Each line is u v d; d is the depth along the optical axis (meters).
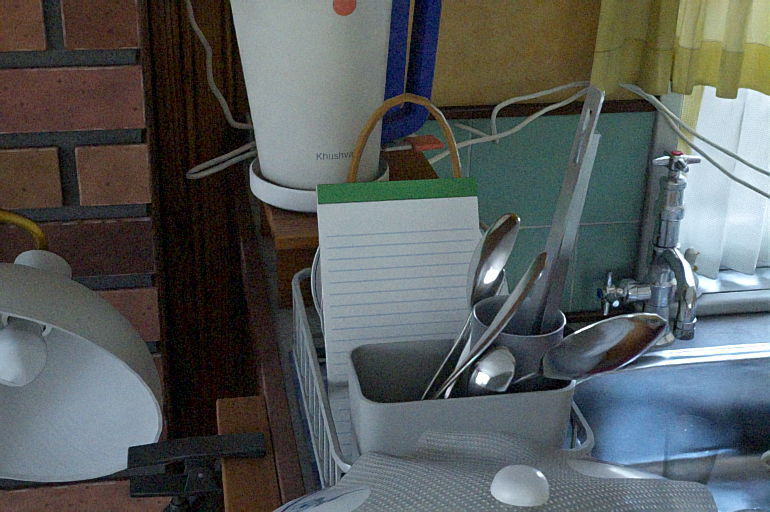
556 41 1.406
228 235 1.426
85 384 0.953
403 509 0.495
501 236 0.691
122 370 0.930
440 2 0.995
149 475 0.796
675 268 1.331
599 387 1.443
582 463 0.544
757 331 1.552
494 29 1.386
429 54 1.011
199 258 1.432
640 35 1.369
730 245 1.632
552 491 0.480
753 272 1.625
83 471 0.940
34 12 0.936
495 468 0.508
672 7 1.311
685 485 0.526
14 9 0.932
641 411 1.478
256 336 0.932
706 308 1.579
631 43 1.377
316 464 0.782
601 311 1.565
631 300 1.485
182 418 1.524
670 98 1.449
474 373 0.664
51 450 0.956
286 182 0.987
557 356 0.613
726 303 1.581
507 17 1.383
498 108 1.347
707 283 1.626
